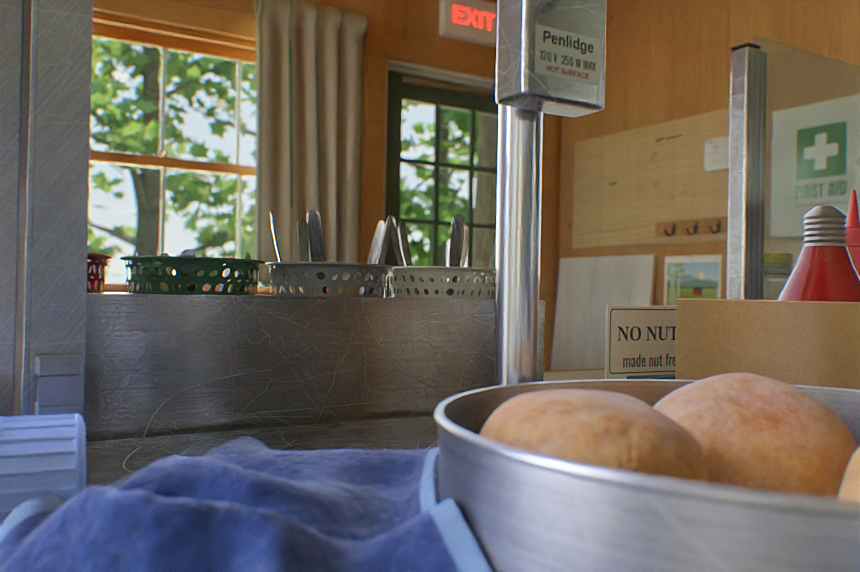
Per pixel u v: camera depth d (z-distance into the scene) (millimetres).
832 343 457
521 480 203
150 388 576
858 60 2591
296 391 635
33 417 327
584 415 258
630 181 3430
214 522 225
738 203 963
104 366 559
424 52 3432
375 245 764
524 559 202
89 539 224
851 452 302
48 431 316
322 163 3114
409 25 3413
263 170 2973
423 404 697
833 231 517
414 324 692
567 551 191
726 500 167
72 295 373
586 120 3705
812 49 2732
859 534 158
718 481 295
